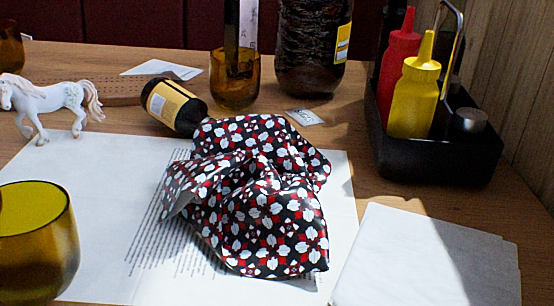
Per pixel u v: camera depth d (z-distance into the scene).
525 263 0.493
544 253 0.508
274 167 0.548
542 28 0.624
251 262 0.460
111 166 0.598
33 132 0.659
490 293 0.447
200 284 0.439
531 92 0.641
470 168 0.588
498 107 0.731
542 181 0.605
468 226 0.540
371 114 0.681
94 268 0.448
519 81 0.674
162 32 1.377
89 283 0.432
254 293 0.434
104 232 0.492
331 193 0.578
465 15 0.875
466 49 0.862
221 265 0.462
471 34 0.845
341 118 0.759
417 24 1.161
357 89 0.867
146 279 0.440
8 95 0.569
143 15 1.358
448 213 0.559
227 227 0.491
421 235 0.518
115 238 0.485
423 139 0.594
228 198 0.503
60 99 0.619
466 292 0.446
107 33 1.378
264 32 1.379
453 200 0.583
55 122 0.687
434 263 0.478
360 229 0.508
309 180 0.530
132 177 0.580
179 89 0.664
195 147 0.578
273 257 0.458
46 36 1.380
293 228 0.458
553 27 0.600
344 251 0.490
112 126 0.688
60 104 0.623
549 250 0.513
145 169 0.597
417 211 0.558
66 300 0.413
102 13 1.355
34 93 0.599
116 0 1.342
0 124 0.672
